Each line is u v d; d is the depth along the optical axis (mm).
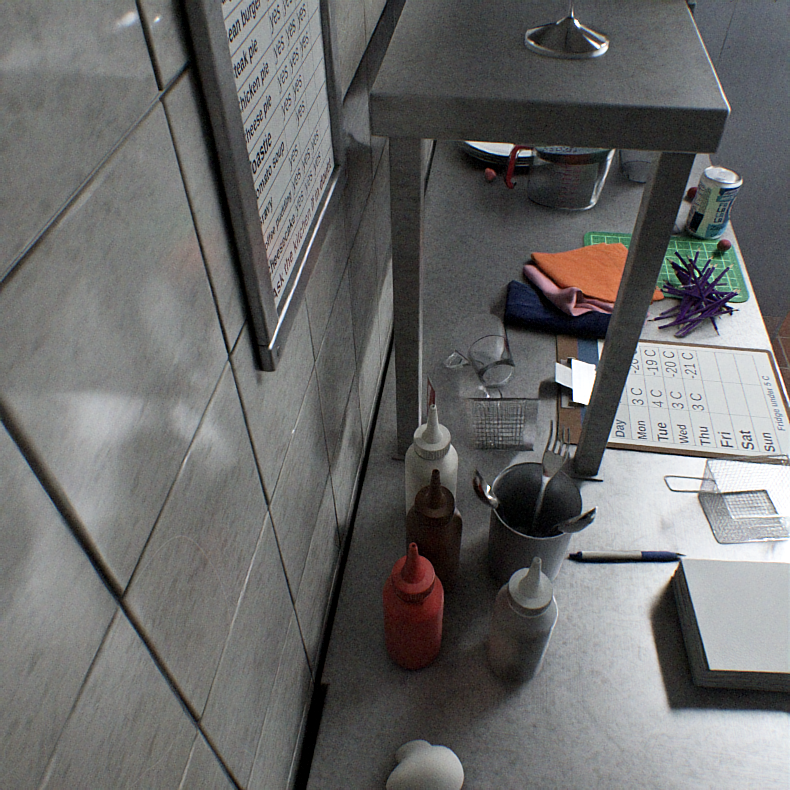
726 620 742
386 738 710
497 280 1226
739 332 1123
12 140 208
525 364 1080
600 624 790
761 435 971
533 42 655
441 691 741
